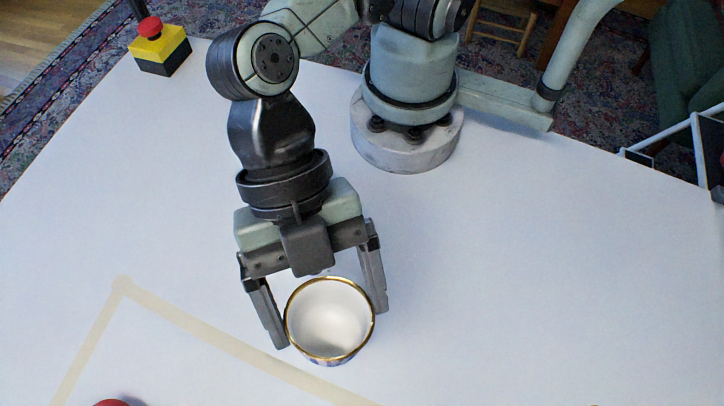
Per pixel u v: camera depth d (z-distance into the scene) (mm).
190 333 408
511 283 433
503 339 404
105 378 382
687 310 411
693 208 476
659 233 459
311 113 547
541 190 488
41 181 502
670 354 388
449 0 321
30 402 367
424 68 374
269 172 215
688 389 370
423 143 464
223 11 1887
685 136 1167
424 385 384
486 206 478
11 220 473
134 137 534
